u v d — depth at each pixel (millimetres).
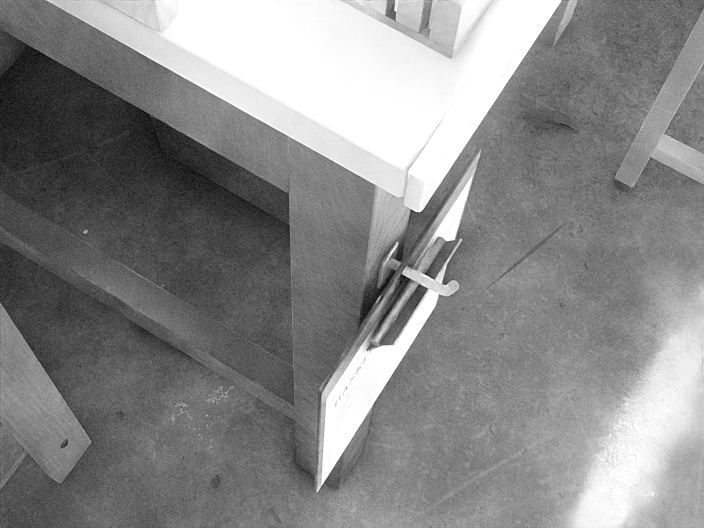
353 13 661
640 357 1523
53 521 1404
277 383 1278
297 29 655
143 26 653
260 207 1575
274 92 637
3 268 1533
